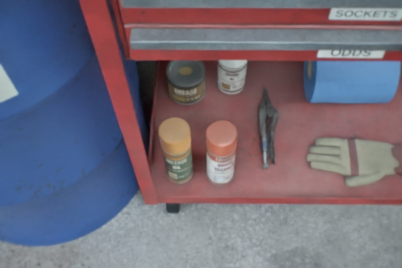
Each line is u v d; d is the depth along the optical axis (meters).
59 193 1.017
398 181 1.157
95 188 1.096
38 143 0.843
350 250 1.213
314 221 1.252
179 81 1.212
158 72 1.330
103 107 0.928
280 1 0.538
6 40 0.637
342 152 1.180
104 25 0.604
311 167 1.169
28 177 0.915
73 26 0.726
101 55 0.656
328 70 1.142
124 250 1.222
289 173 1.172
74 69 0.775
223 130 0.997
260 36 0.605
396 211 1.262
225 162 1.049
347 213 1.262
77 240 1.237
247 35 0.606
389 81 1.148
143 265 1.202
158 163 1.192
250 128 1.238
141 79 1.489
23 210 1.029
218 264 1.201
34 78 0.721
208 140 0.991
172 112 1.265
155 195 1.095
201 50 0.653
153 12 0.591
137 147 0.891
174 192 1.152
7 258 1.216
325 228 1.242
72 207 1.097
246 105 1.273
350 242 1.223
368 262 1.197
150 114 1.425
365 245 1.218
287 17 0.594
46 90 0.752
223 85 1.263
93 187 1.086
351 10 0.580
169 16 0.596
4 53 0.650
